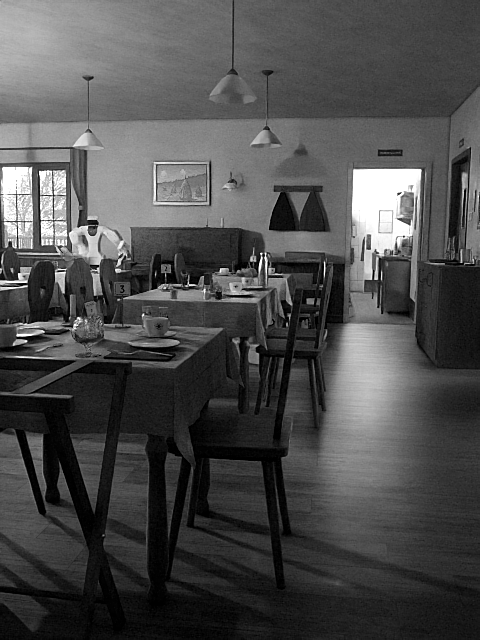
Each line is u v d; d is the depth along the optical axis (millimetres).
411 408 4169
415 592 1975
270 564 2141
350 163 8124
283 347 3786
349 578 2056
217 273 6158
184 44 5127
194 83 6429
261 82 6354
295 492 2759
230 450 1965
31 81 6395
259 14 4413
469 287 5386
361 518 2506
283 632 1766
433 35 4797
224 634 1753
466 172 7227
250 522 2460
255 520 2478
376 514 2544
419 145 7981
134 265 8153
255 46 5158
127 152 8559
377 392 4600
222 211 8467
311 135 8167
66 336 2252
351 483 2868
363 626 1796
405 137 7994
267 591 1974
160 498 1847
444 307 5439
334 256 8320
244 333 3557
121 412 1644
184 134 8412
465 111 6977
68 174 8778
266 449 1959
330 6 4237
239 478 2913
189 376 1866
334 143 8136
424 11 4294
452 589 1993
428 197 8032
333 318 8402
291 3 4195
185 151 8439
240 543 2287
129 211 8660
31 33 4869
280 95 6920
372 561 2167
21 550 2208
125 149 8558
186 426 1702
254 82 6357
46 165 8812
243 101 4137
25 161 8794
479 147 6244
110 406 1759
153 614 1843
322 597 1944
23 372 1792
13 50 5320
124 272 6567
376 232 12928
